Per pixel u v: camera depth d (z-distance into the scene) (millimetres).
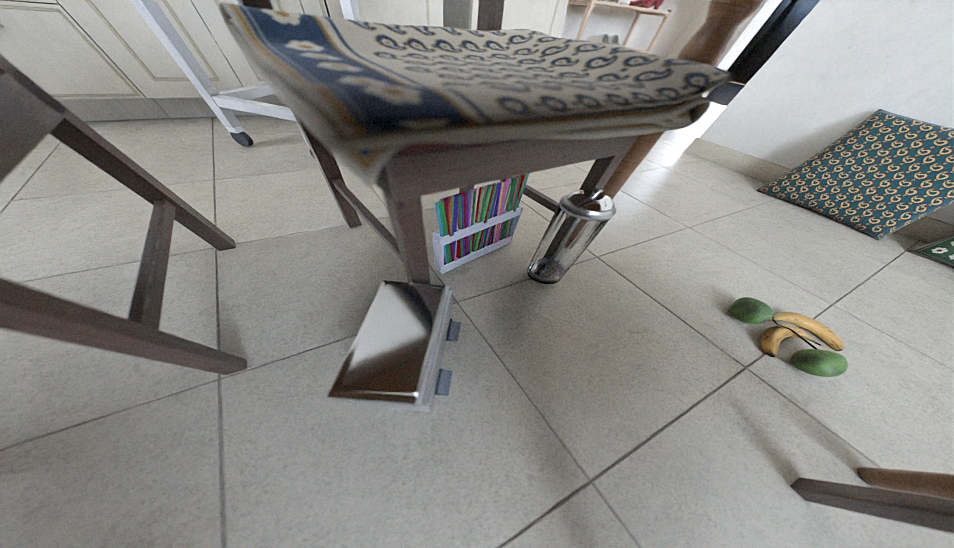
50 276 567
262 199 828
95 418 402
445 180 297
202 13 953
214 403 428
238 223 739
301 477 373
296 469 379
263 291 587
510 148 307
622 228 890
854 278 809
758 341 610
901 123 904
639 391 503
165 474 363
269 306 562
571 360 535
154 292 368
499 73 347
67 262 596
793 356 562
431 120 197
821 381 552
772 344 579
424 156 258
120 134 1048
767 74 1143
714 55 364
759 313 599
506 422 445
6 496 336
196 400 428
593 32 2092
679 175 1250
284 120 1301
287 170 966
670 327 616
